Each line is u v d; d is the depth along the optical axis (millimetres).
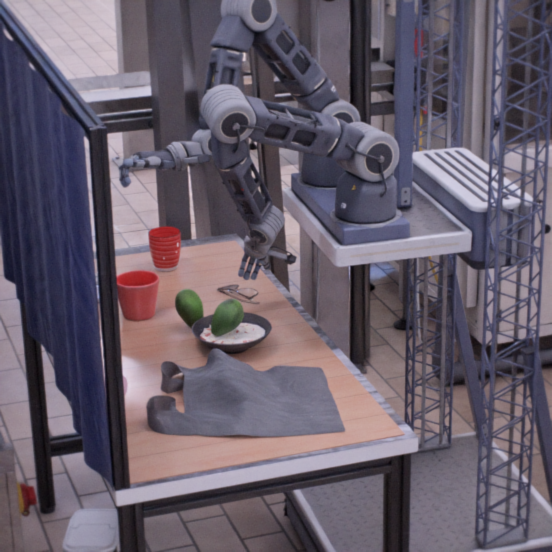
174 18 4401
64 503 4242
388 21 5307
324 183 3565
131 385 3240
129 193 6794
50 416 4746
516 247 3429
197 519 4150
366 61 4720
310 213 3523
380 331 5319
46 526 4128
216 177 4608
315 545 3774
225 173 3211
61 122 2673
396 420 3073
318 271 4820
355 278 4927
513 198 3418
